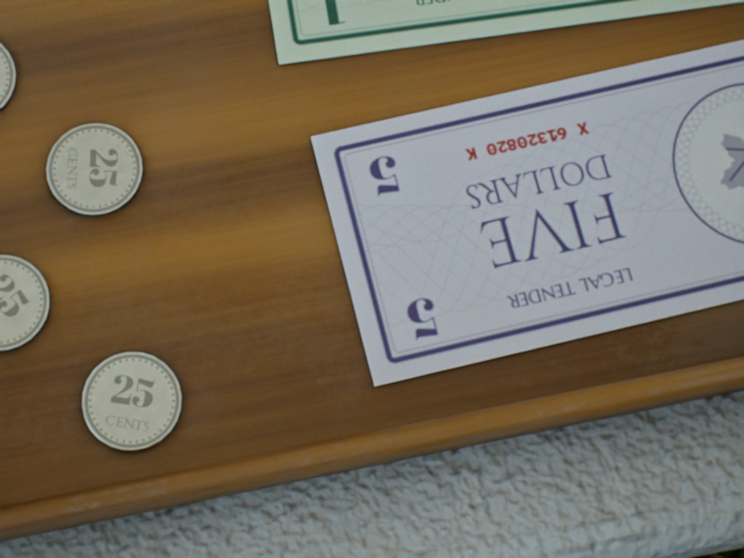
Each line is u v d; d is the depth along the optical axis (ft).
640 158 1.406
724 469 1.359
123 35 1.431
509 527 1.344
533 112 1.416
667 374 1.310
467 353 1.359
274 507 1.345
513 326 1.365
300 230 1.387
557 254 1.382
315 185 1.398
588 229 1.389
